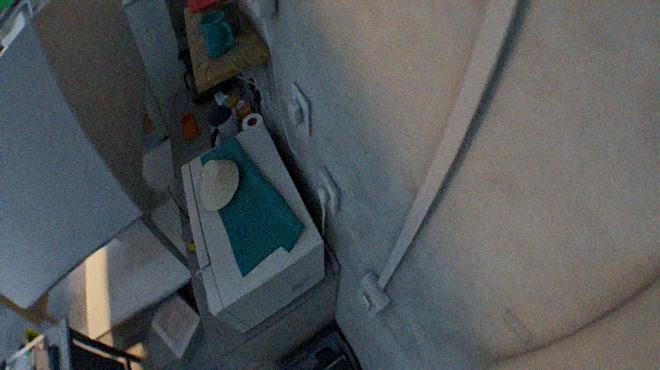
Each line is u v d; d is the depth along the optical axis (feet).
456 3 0.518
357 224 1.701
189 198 2.162
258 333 2.344
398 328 1.690
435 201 0.882
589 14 0.237
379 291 1.642
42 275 1.809
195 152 3.608
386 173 1.135
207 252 1.902
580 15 0.257
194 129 3.710
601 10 0.208
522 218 0.547
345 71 1.133
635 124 0.202
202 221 2.036
